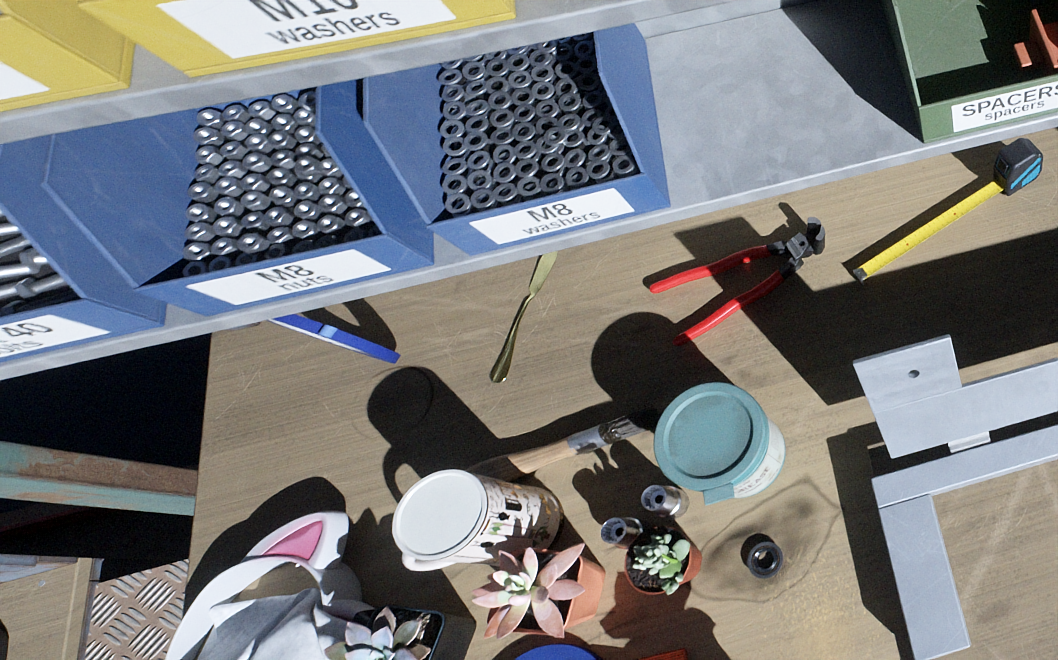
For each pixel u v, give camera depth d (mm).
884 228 792
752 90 562
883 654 643
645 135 509
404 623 575
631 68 519
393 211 481
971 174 817
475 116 507
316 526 648
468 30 352
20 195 434
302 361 734
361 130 473
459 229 481
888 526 643
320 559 637
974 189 811
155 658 1152
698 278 764
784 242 772
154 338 492
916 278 772
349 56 346
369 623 597
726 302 760
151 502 1009
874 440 710
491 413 717
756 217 796
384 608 581
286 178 501
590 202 494
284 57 342
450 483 587
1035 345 746
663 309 757
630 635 646
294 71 345
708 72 568
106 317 467
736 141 545
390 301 758
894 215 798
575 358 738
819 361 738
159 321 487
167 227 482
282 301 497
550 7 358
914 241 775
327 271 482
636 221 522
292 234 488
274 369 731
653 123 536
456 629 617
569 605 607
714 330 749
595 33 467
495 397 722
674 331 749
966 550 657
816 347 744
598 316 754
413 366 733
